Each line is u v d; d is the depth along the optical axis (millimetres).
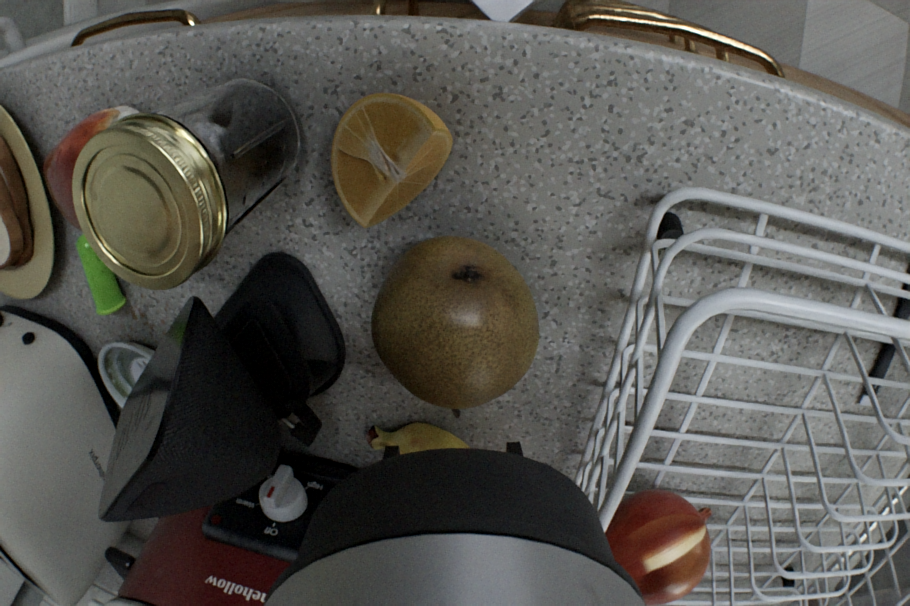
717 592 433
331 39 233
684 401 311
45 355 363
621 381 246
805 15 823
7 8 785
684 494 358
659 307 188
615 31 649
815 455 244
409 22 225
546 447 355
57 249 350
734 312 245
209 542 325
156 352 266
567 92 228
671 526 276
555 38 215
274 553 315
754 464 330
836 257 168
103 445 423
